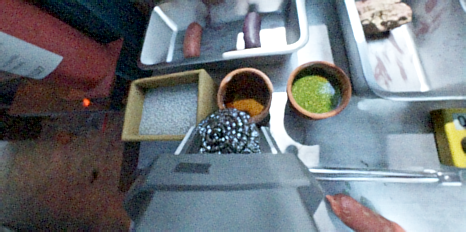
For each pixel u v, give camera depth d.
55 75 0.240
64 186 1.426
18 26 0.181
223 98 0.217
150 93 0.251
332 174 0.206
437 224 0.166
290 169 0.078
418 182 0.181
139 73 0.510
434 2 0.189
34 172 1.581
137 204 0.068
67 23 0.275
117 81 0.597
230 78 0.213
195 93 0.231
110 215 1.230
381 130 0.205
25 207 1.486
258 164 0.080
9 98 1.522
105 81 0.305
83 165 1.432
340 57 0.243
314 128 0.226
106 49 0.313
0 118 1.463
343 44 0.248
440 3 0.183
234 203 0.061
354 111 0.219
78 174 1.420
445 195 0.171
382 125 0.206
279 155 0.088
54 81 0.251
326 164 0.211
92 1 0.254
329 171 0.189
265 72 0.266
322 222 0.194
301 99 0.201
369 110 0.215
